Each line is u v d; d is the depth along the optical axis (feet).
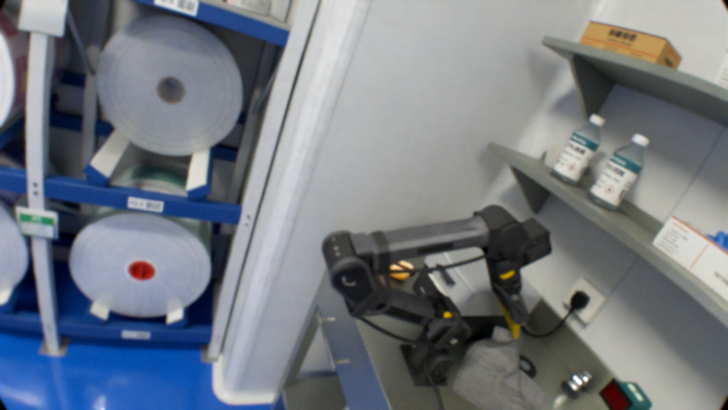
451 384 2.344
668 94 2.304
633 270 2.651
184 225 3.916
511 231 1.838
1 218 3.147
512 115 3.525
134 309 4.196
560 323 2.970
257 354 4.165
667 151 2.538
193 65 3.716
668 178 2.509
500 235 1.841
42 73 2.523
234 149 5.137
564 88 3.454
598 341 2.797
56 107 4.157
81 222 4.862
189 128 4.046
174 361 4.547
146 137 3.931
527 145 3.744
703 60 2.313
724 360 1.914
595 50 2.419
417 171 3.508
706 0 2.243
